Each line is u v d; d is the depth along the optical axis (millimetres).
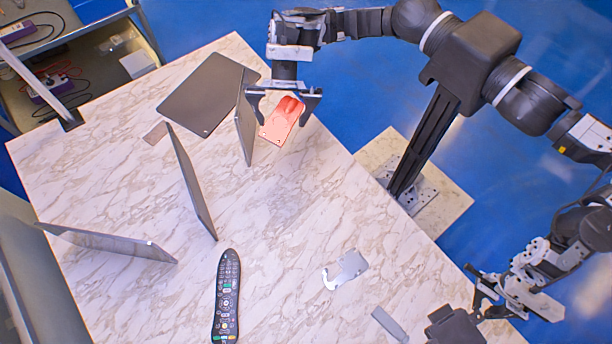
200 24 2435
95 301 829
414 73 2286
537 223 1825
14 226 1169
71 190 959
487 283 688
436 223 1311
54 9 1289
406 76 2271
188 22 2441
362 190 987
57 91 1483
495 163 1987
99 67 1577
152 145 1028
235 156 1025
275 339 804
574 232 594
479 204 1866
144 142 1037
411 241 922
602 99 2234
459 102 823
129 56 1574
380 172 1393
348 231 930
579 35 2506
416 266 892
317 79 2235
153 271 866
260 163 1017
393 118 2111
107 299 832
